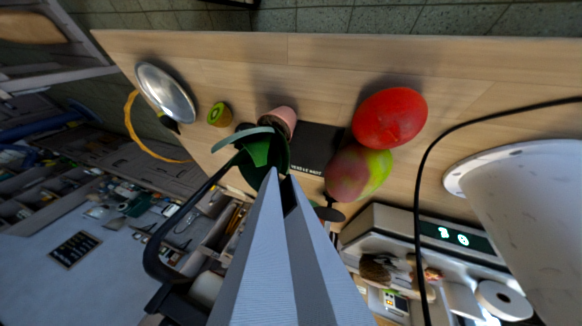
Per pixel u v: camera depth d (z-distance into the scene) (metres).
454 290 0.311
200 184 1.789
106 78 1.690
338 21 0.700
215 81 0.233
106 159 2.112
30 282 1.539
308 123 0.232
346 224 0.497
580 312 0.095
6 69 1.174
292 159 0.319
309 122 0.230
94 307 1.405
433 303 1.211
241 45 0.180
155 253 0.155
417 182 0.171
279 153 0.192
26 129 2.148
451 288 0.316
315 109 0.211
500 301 0.227
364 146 0.184
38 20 0.958
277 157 0.197
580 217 0.112
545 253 0.116
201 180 1.835
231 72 0.212
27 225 1.823
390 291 1.306
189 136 0.401
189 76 0.243
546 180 0.136
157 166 2.015
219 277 0.121
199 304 0.100
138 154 2.190
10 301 1.432
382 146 0.147
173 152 2.239
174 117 0.320
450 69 0.135
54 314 1.370
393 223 0.283
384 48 0.139
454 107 0.155
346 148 0.196
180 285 0.111
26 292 1.481
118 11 1.032
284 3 0.716
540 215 0.126
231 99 0.250
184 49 0.209
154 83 0.277
